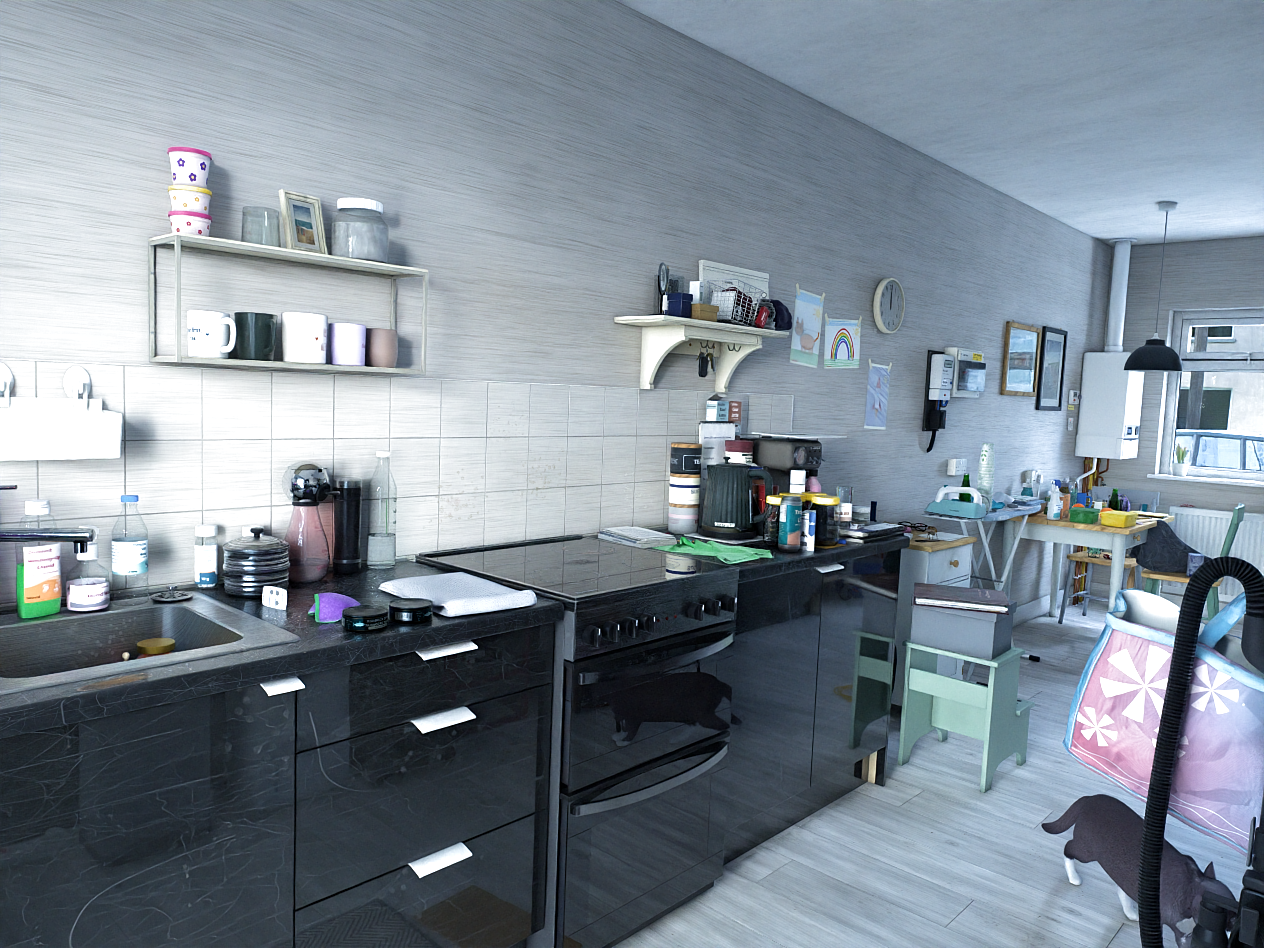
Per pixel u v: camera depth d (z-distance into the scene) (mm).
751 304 3120
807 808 2978
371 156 2209
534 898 2020
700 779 2410
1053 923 2424
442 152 2354
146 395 1878
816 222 3669
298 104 2065
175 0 1857
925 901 2506
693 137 3071
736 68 3206
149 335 1873
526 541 2610
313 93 2088
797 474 3074
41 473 1752
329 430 2184
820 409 3820
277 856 1551
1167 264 6270
